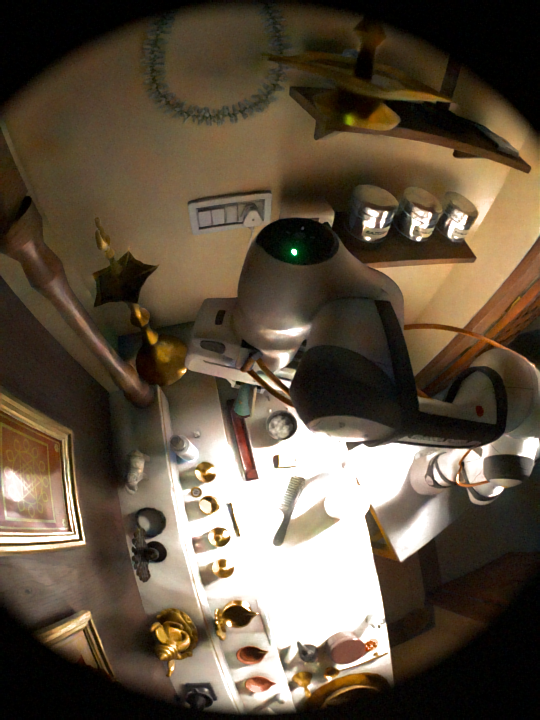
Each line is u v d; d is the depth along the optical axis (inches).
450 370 47.53
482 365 12.82
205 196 22.11
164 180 19.86
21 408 12.42
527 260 23.41
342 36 11.02
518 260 24.69
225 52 11.83
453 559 51.53
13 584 7.68
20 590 7.90
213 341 14.92
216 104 15.28
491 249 28.55
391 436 10.22
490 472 15.68
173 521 23.52
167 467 25.54
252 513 31.74
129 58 10.63
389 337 10.52
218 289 32.80
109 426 26.47
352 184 23.24
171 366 33.02
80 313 15.57
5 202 7.98
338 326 10.91
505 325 33.17
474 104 14.71
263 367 14.69
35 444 13.40
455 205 21.32
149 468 25.40
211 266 29.46
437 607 42.33
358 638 22.57
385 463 39.47
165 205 21.94
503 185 22.99
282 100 15.68
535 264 23.05
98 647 9.94
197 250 27.17
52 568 11.20
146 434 26.69
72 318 15.27
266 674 19.56
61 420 17.86
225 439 31.01
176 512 23.95
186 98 14.40
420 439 10.91
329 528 30.95
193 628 18.83
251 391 21.19
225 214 23.80
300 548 30.00
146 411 27.59
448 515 35.67
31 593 8.51
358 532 30.63
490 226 27.50
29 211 9.19
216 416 31.99
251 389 21.10
